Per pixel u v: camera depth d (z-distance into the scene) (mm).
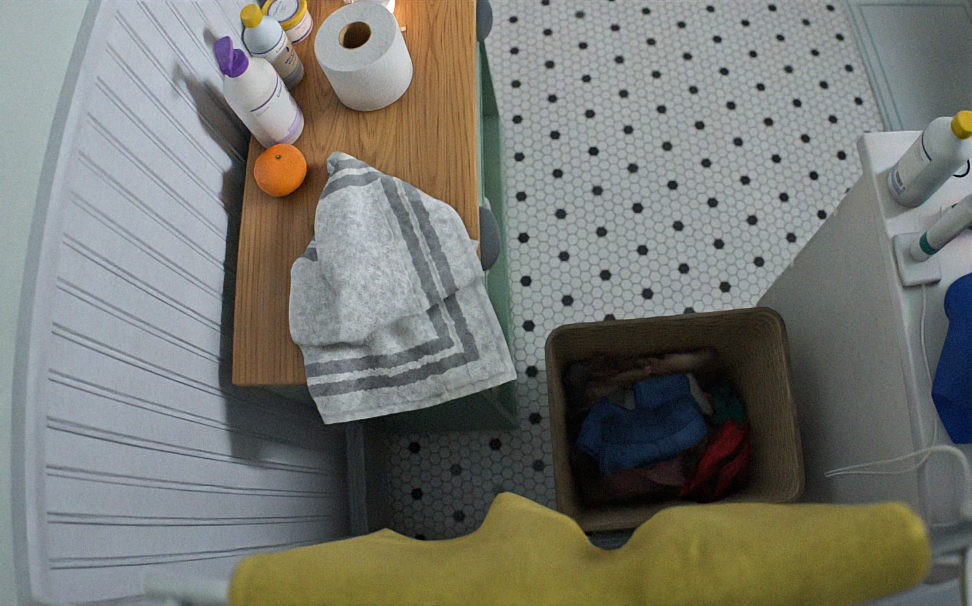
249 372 803
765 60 1896
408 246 849
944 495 709
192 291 767
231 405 835
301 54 966
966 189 845
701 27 1934
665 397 1247
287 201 884
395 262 838
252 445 880
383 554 415
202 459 732
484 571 312
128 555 534
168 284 710
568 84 1867
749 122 1826
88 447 512
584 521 1067
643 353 1305
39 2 476
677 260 1695
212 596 294
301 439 1067
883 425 869
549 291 1669
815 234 1145
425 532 1468
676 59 1895
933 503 706
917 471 742
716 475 1192
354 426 1328
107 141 598
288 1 940
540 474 1519
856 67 1893
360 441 1339
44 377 461
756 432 1251
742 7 1961
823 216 1733
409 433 1536
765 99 1852
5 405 411
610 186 1762
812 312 1153
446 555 451
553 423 1057
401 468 1520
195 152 798
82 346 530
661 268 1688
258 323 826
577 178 1770
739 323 1169
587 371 1316
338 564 318
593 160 1787
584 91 1859
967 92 1865
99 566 485
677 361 1284
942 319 784
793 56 1902
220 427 795
